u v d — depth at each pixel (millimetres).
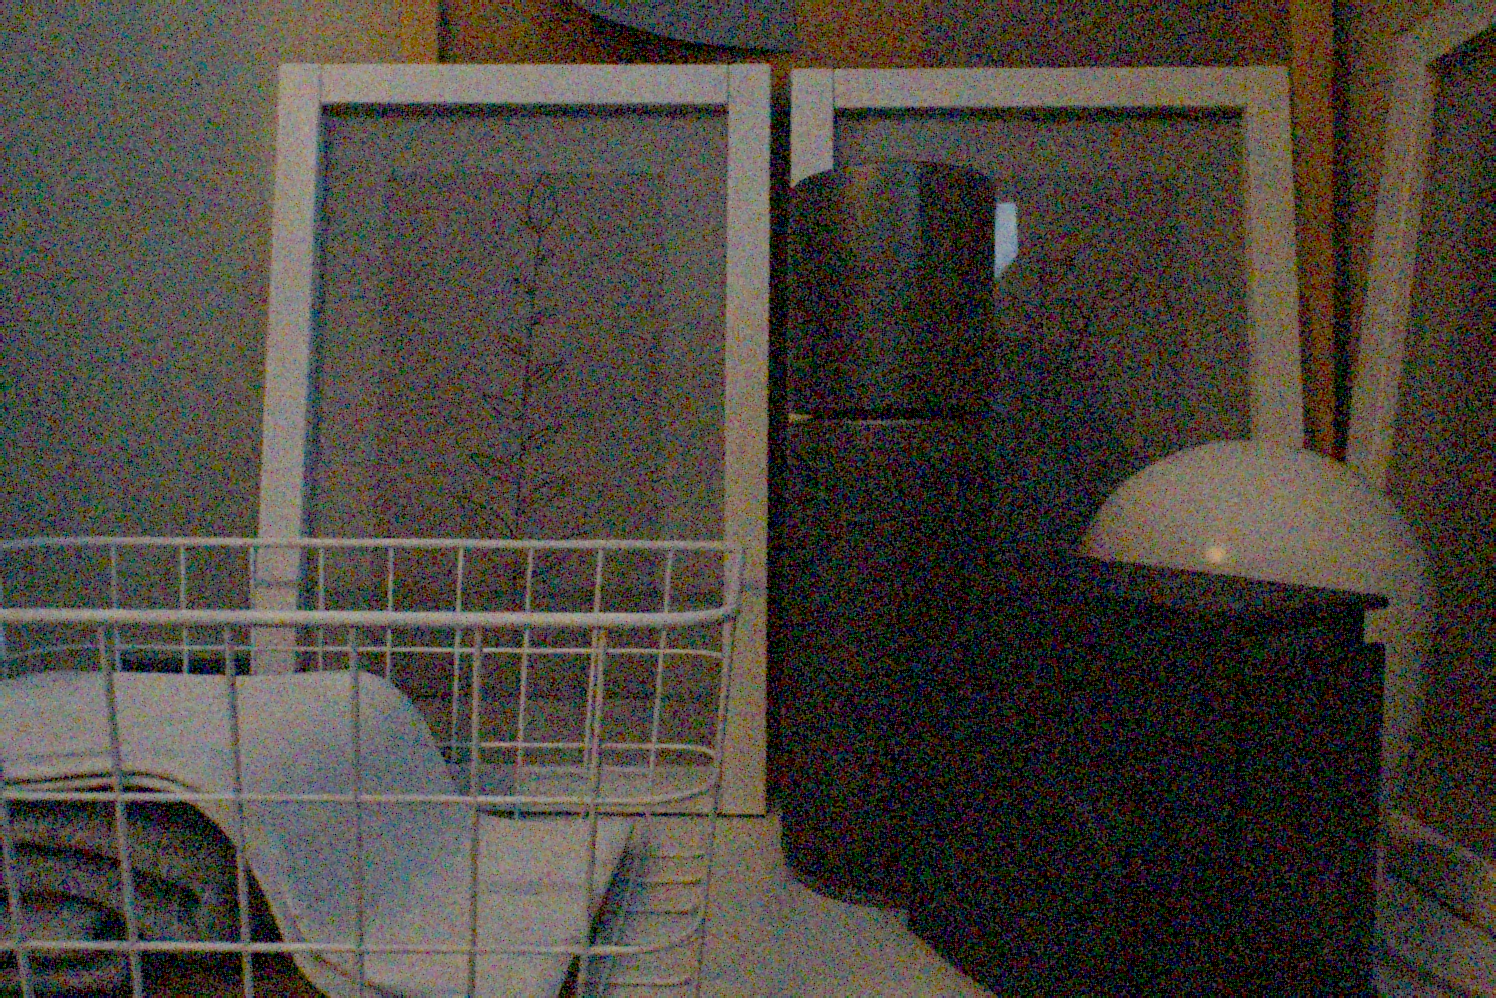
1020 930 254
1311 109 450
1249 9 458
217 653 545
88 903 265
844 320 330
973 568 292
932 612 299
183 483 540
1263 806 219
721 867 369
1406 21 432
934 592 298
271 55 527
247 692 344
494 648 403
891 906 336
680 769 420
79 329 537
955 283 328
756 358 432
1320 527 298
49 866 262
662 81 443
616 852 345
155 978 272
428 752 367
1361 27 465
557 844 353
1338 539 296
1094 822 234
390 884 294
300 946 237
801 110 444
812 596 343
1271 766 220
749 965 299
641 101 442
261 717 303
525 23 466
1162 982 226
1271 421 426
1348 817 236
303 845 268
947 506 330
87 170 533
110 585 544
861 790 334
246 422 538
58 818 262
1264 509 304
